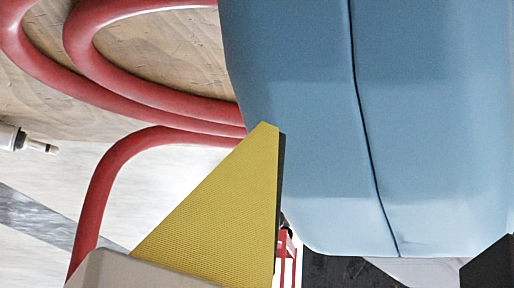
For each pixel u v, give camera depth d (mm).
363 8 188
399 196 220
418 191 218
